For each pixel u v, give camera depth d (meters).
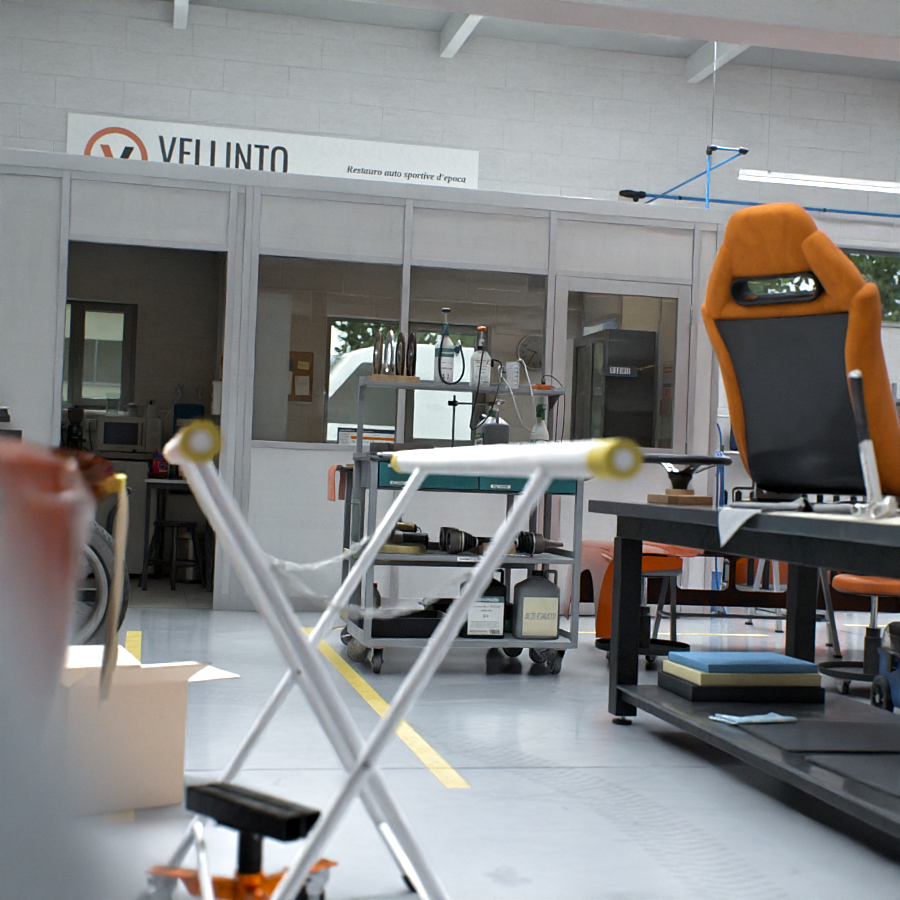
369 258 8.358
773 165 11.840
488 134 11.307
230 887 2.508
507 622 6.229
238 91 10.877
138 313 10.697
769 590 10.803
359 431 6.203
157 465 9.225
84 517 1.369
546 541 6.005
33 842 0.156
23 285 7.937
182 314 10.770
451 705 5.077
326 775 3.831
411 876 2.431
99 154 10.625
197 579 9.892
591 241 8.668
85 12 10.636
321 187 8.292
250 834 2.494
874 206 12.039
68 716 0.160
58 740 0.158
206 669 3.641
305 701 5.041
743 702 4.517
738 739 3.851
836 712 4.393
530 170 11.379
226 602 8.157
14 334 7.924
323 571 8.289
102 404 10.732
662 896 2.834
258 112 10.908
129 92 10.699
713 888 2.906
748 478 11.768
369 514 5.734
